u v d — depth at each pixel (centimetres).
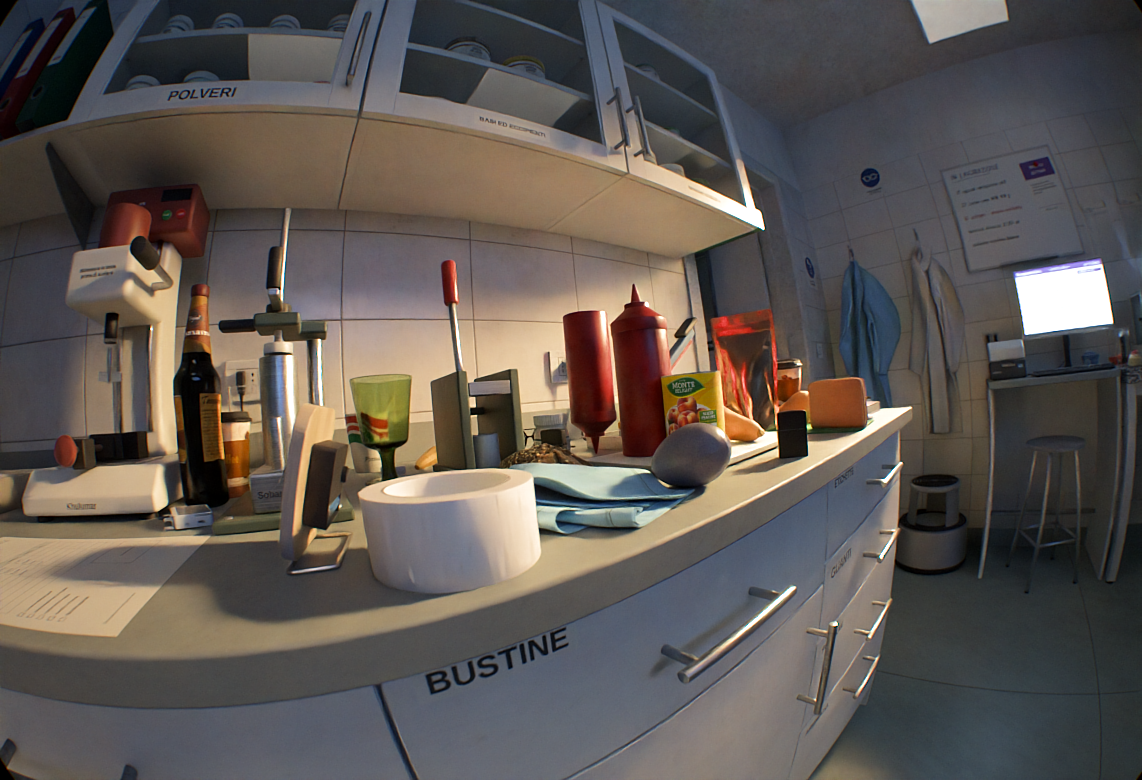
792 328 198.2
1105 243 69.1
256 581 17.8
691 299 136.8
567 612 20.0
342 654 13.4
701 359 137.1
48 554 11.3
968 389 150.3
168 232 39.5
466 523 19.1
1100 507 71.2
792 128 216.7
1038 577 88.4
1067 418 99.1
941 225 152.0
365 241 78.2
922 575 137.5
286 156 51.4
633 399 53.9
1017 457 123.9
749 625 28.9
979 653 73.0
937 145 141.6
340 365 74.4
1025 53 70.4
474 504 19.4
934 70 125.1
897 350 184.5
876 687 83.7
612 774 24.7
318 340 46.1
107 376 29.9
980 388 144.3
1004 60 84.8
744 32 138.7
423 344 85.0
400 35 49.7
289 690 11.6
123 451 33.0
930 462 169.3
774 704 40.3
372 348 78.5
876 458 64.9
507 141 62.9
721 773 33.8
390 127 52.6
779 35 136.4
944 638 90.1
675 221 103.4
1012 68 82.9
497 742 19.9
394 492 24.3
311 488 21.7
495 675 20.5
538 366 101.3
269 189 58.9
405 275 83.3
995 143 111.3
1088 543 78.4
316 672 12.5
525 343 99.6
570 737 23.0
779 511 33.2
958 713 55.7
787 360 91.1
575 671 23.8
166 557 18.4
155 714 8.6
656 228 107.8
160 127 30.7
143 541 20.4
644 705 27.1
